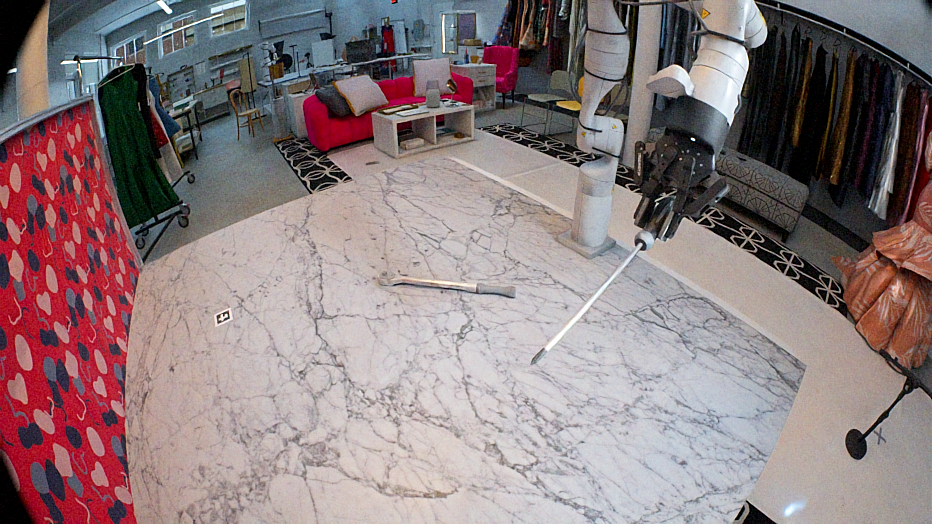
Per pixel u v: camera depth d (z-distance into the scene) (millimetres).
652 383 633
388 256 949
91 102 523
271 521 402
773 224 2896
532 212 1140
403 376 652
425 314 782
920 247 1185
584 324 761
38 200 280
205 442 486
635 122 3451
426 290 844
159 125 2426
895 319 1352
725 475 462
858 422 1150
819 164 2762
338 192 1269
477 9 6755
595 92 708
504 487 487
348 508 443
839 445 1089
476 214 1126
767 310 1935
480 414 592
